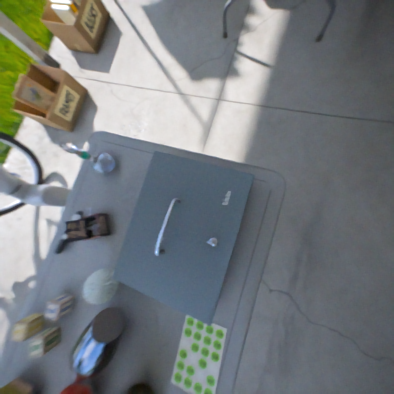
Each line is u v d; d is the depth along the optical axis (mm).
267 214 409
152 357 417
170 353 410
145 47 1491
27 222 1484
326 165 1072
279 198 408
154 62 1451
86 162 538
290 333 990
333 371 933
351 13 1174
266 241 401
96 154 535
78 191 529
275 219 404
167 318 422
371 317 931
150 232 365
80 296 478
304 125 1132
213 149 1237
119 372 428
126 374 424
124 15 1585
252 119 1209
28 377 474
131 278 359
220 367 385
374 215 988
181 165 372
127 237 374
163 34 1470
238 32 1327
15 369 485
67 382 451
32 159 1396
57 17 1545
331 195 1043
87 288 400
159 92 1399
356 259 975
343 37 1162
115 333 367
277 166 1131
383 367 900
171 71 1404
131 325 438
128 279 360
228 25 1353
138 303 442
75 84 1453
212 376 385
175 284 339
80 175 536
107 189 509
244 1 1352
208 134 1261
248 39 1302
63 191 774
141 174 492
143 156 499
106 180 514
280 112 1176
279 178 415
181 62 1396
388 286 935
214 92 1299
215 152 1231
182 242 348
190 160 369
